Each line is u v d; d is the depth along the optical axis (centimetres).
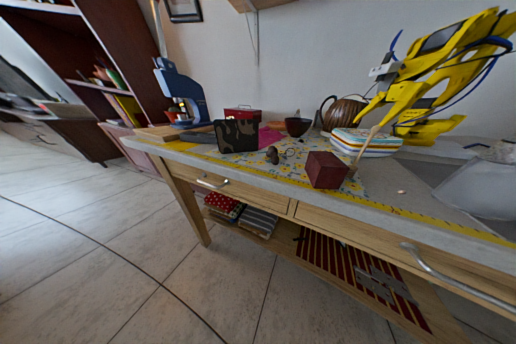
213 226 99.6
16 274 80.6
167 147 36.8
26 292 74.4
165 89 42.6
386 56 28.9
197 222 70.5
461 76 35.1
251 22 66.8
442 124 40.3
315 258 57.1
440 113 58.0
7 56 181.8
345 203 20.4
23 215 110.0
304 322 62.2
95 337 61.1
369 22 53.4
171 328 60.5
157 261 80.0
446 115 57.9
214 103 98.9
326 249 60.7
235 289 69.5
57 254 86.5
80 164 171.0
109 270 77.9
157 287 70.7
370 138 22.2
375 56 56.2
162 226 99.0
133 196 125.5
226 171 28.7
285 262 80.6
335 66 61.6
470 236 17.2
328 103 69.2
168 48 92.5
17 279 78.9
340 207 21.0
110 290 71.3
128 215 107.4
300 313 64.1
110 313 65.4
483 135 58.0
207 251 84.3
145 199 122.4
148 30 90.1
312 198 22.4
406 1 49.8
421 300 50.6
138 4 87.3
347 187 23.9
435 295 52.4
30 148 199.3
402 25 51.6
